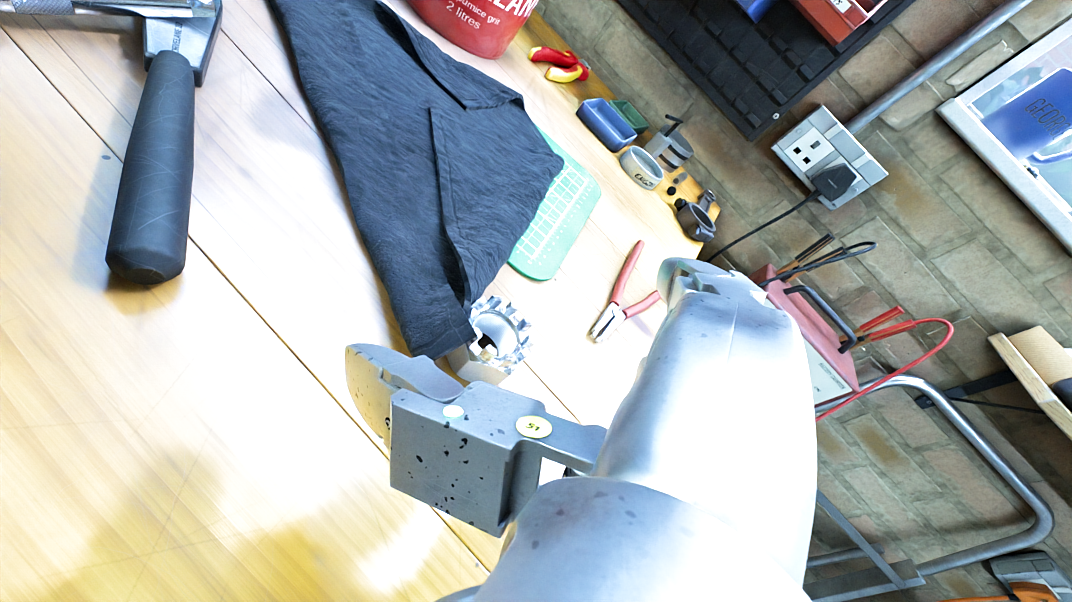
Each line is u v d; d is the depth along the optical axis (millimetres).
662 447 73
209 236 204
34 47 205
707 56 689
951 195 624
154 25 233
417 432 100
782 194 730
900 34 578
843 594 901
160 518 142
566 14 775
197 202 209
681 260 183
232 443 164
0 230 159
